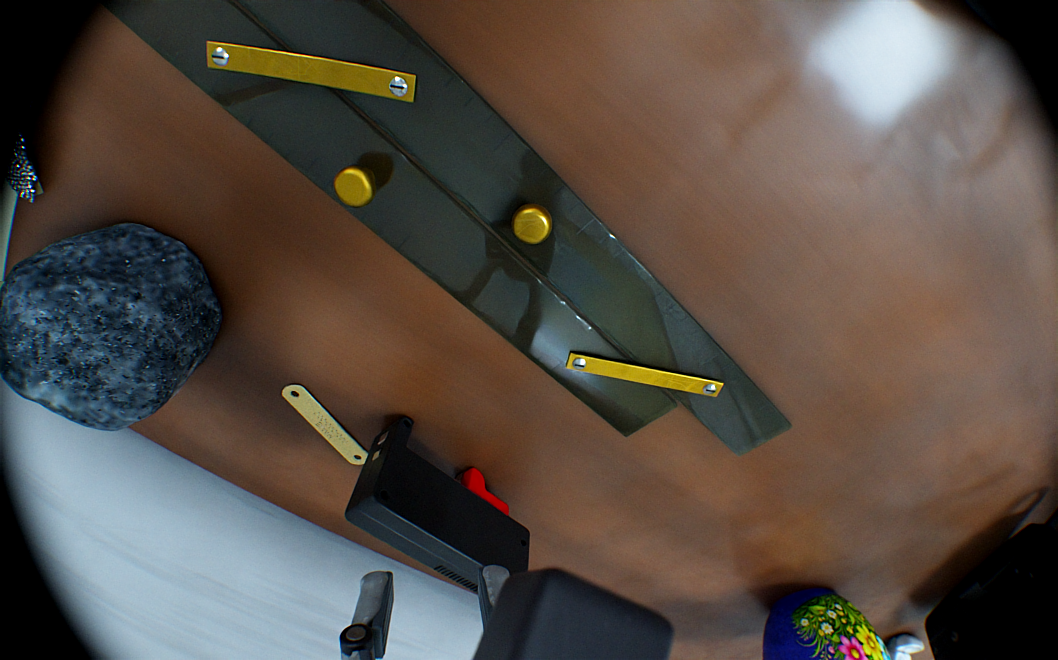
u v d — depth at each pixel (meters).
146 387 0.188
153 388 0.190
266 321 0.240
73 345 0.170
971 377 0.248
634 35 0.166
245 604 0.286
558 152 0.190
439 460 0.294
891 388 0.254
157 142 0.188
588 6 0.161
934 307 0.224
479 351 0.247
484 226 0.208
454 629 0.371
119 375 0.181
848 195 0.195
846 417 0.266
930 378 0.249
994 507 0.319
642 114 0.181
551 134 0.186
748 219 0.203
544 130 0.185
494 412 0.270
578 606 0.067
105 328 0.176
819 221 0.202
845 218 0.201
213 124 0.185
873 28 0.159
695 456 0.286
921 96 0.170
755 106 0.177
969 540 0.343
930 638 0.394
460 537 0.251
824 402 0.260
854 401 0.260
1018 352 0.238
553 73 0.174
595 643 0.065
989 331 0.231
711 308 0.228
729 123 0.182
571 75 0.174
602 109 0.181
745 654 0.453
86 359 0.173
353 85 0.172
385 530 0.236
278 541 0.328
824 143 0.184
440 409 0.270
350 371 0.256
